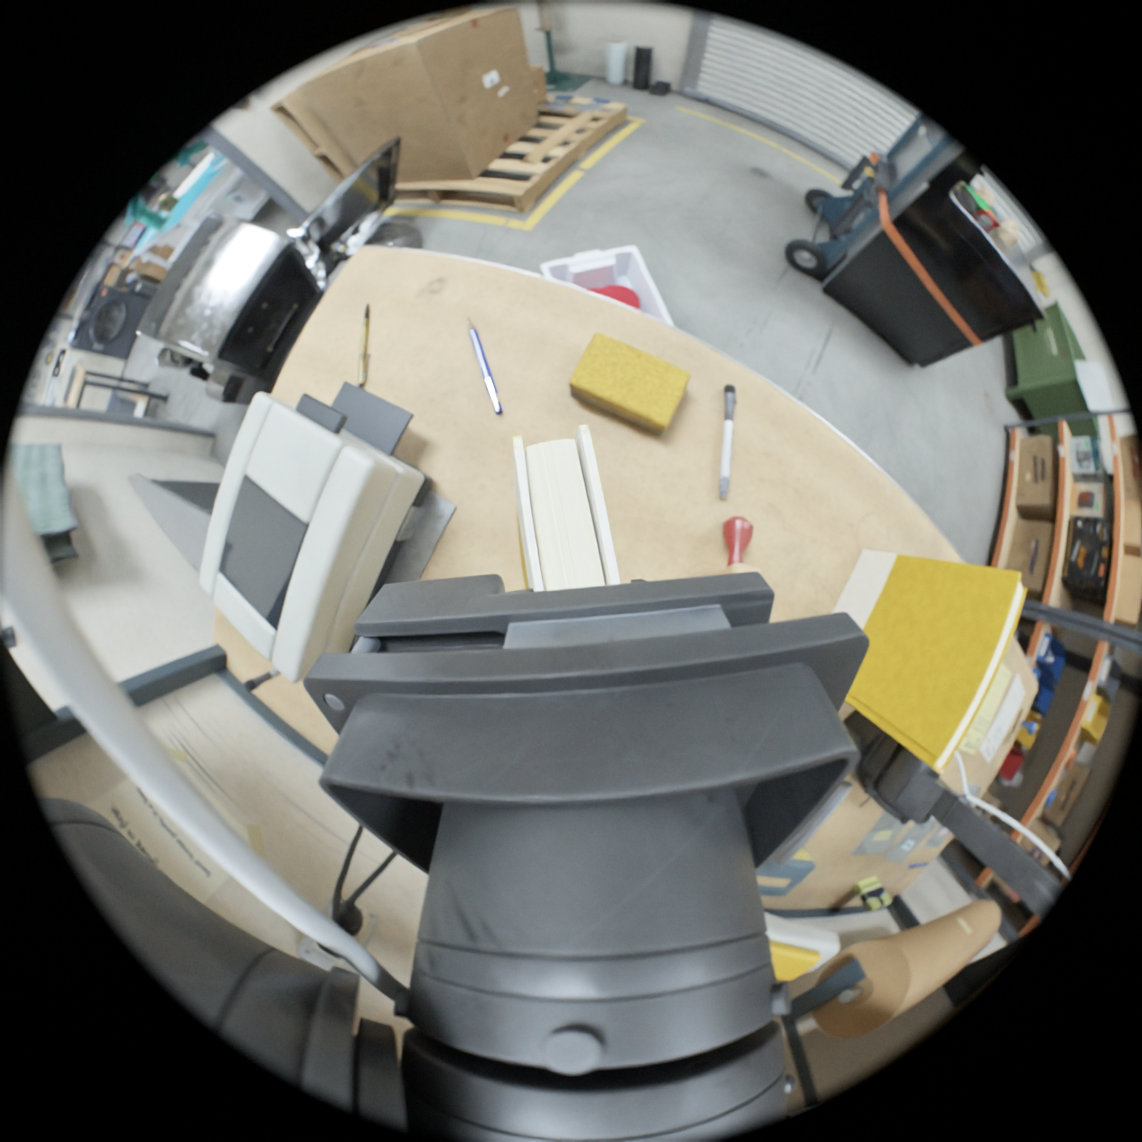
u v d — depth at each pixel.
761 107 0.683
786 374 1.164
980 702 0.154
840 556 0.380
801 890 0.458
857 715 0.393
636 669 0.053
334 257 1.020
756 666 0.053
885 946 0.166
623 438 0.377
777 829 0.060
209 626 0.503
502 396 0.376
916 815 0.212
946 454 1.139
